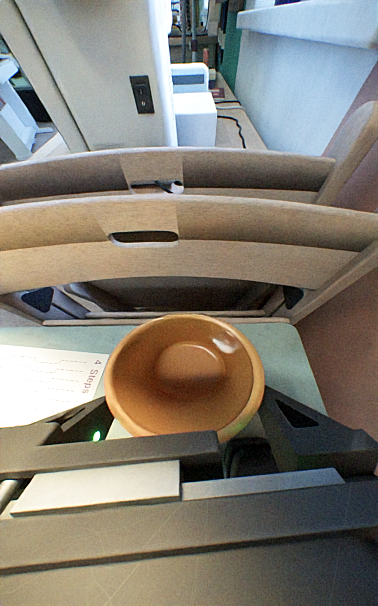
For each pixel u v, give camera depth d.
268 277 0.221
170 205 0.150
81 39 0.181
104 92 0.216
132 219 0.163
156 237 0.352
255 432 0.124
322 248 0.166
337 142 0.185
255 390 0.093
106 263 0.216
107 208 0.153
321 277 0.199
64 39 0.181
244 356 0.113
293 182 0.214
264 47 0.473
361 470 0.070
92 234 0.176
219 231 0.170
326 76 0.262
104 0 0.162
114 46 0.185
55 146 0.475
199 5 2.884
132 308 0.630
